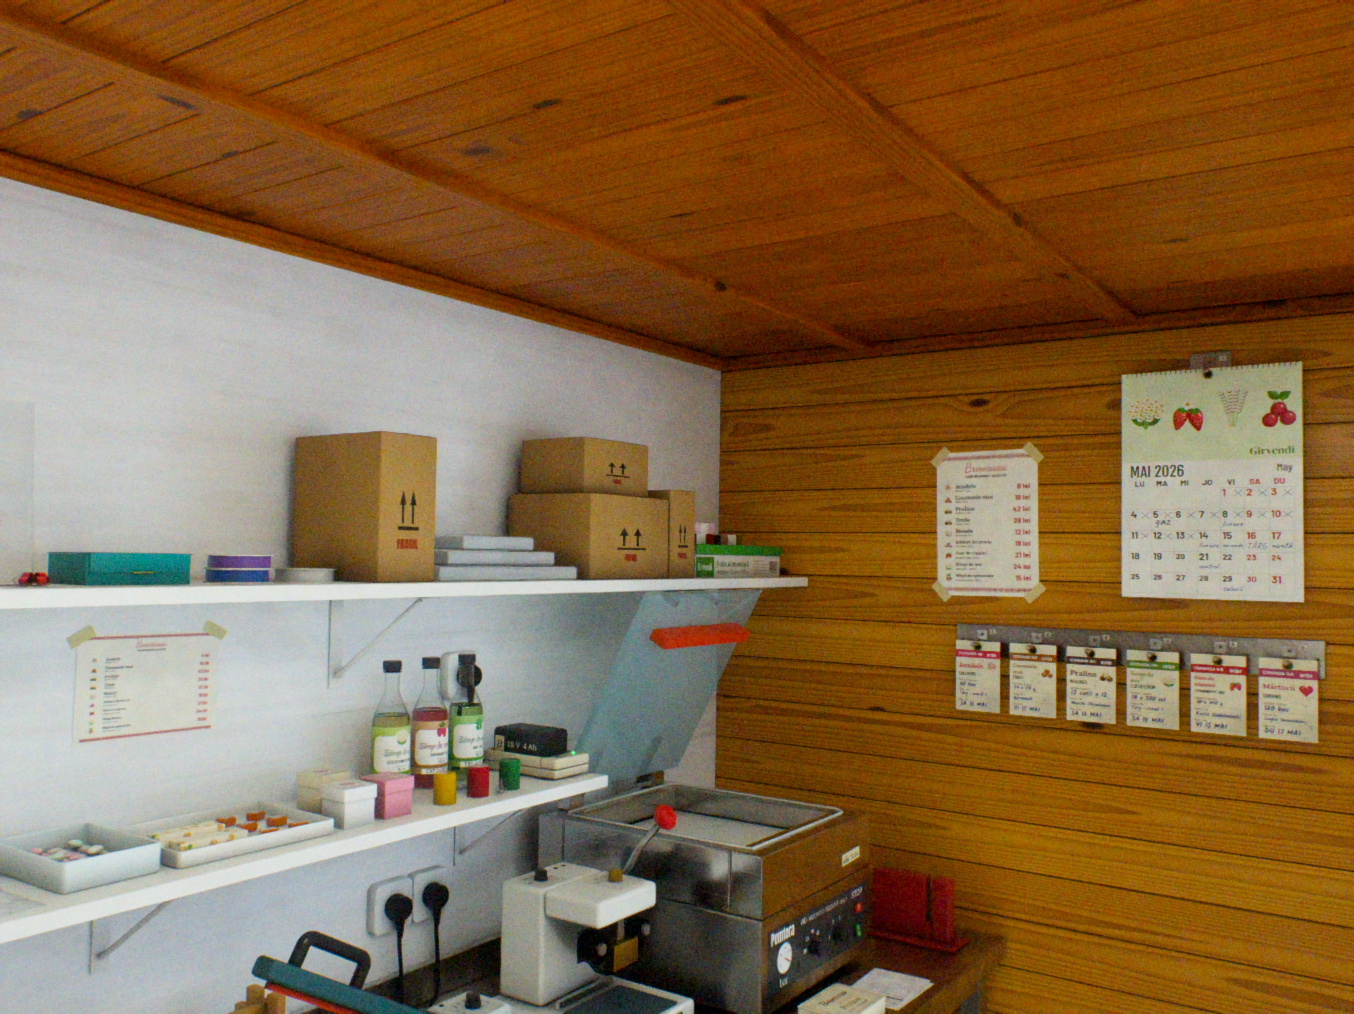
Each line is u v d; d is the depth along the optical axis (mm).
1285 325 2000
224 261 1595
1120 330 2150
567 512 1954
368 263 1788
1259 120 1195
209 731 1568
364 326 1800
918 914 2186
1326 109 1164
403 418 1865
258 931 1628
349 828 1506
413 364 1885
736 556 2344
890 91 1136
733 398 2656
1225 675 1999
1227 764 2022
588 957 1666
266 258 1652
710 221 1587
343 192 1483
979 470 2306
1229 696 1994
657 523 2093
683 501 2171
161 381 1515
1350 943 1903
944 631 2335
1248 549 1992
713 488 2650
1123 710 2128
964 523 2319
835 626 2478
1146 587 2086
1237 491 2007
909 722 2370
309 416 1711
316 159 1359
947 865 2310
